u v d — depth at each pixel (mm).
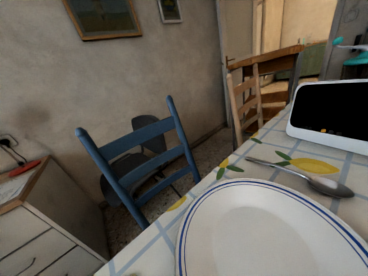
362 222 194
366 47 572
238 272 177
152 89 1372
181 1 1329
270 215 228
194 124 1879
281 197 239
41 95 903
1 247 547
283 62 1295
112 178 451
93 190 1264
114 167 1087
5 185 680
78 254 749
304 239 189
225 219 241
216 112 2117
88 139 398
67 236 691
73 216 814
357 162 280
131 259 230
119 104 1216
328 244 174
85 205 1057
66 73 951
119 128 1268
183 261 192
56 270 699
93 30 975
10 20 756
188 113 1758
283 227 208
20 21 777
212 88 1921
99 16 976
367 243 175
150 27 1214
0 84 790
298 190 260
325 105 319
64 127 1018
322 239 180
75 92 1007
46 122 951
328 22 3229
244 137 1864
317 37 3469
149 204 1258
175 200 1221
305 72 3678
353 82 271
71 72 966
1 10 731
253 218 230
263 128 502
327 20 3226
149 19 1192
